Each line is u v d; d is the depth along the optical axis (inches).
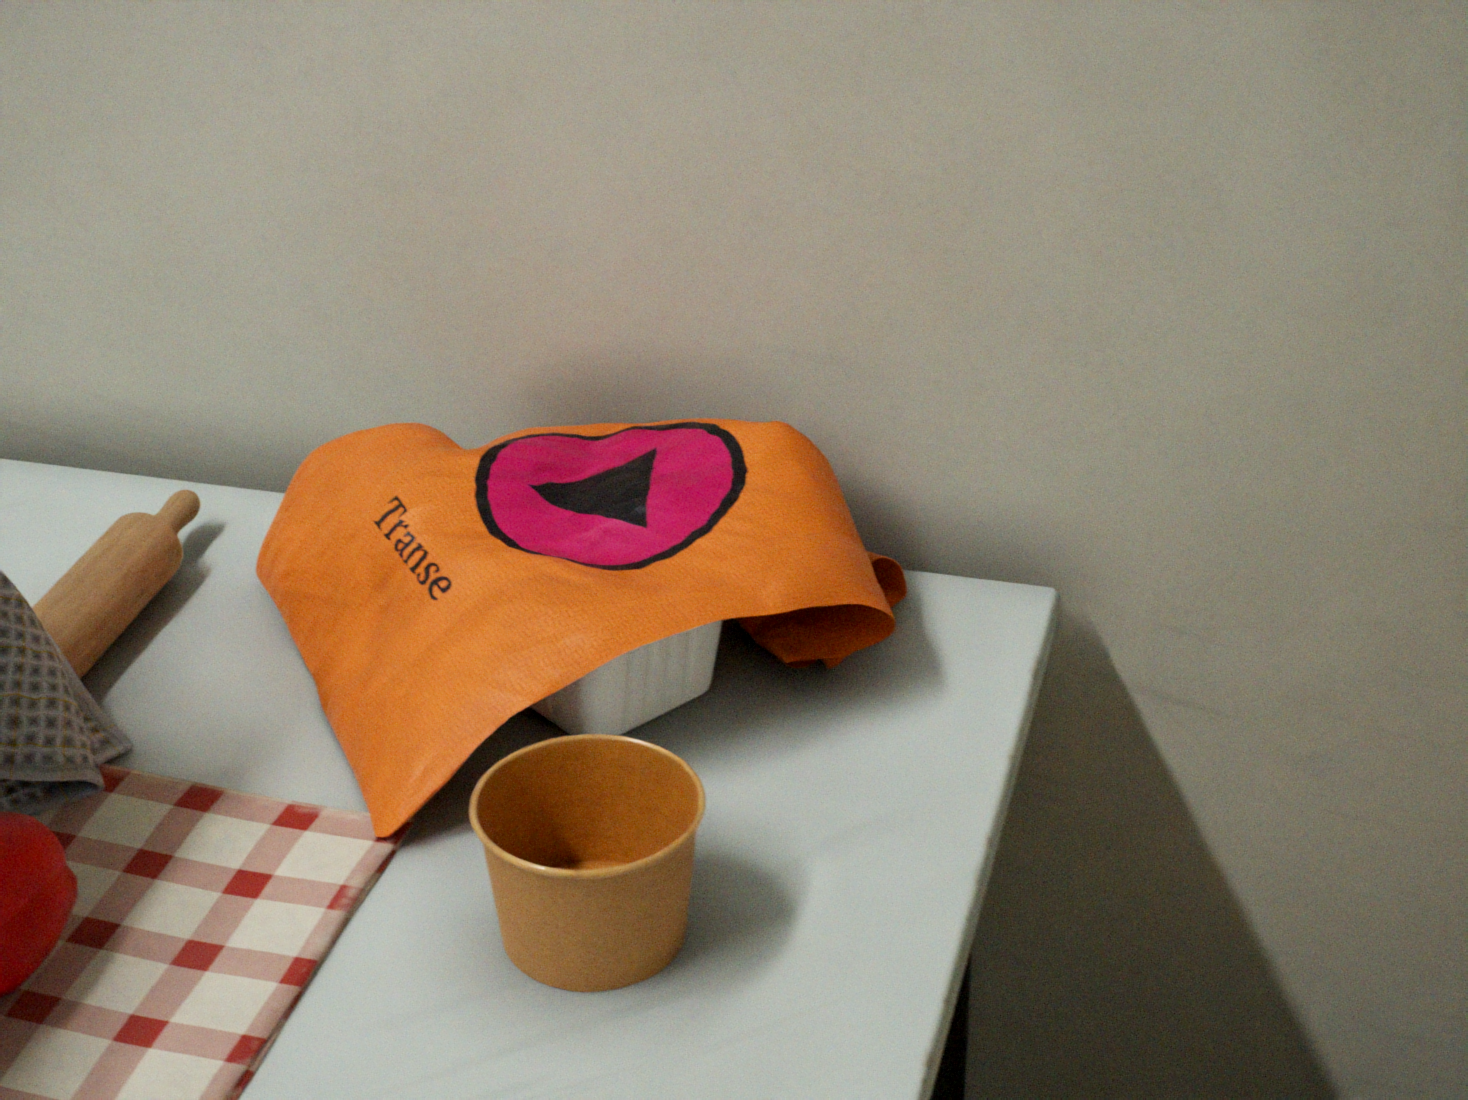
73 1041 38.07
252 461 54.88
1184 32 44.43
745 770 44.42
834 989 39.08
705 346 50.33
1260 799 52.34
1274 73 44.37
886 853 42.19
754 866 41.92
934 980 39.24
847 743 45.14
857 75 46.49
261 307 52.73
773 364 50.12
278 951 39.86
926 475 50.49
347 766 44.69
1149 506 49.49
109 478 54.63
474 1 47.81
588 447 48.94
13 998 38.98
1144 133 45.58
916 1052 37.76
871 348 49.35
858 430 50.38
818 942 40.11
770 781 44.11
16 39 50.97
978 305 48.24
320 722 45.96
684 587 44.00
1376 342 46.45
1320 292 46.24
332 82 49.53
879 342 49.23
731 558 44.79
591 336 50.93
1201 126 45.23
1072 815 53.84
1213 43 44.39
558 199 49.51
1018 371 48.74
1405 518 48.13
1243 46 44.27
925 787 43.89
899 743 45.12
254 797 43.64
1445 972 53.33
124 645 48.44
